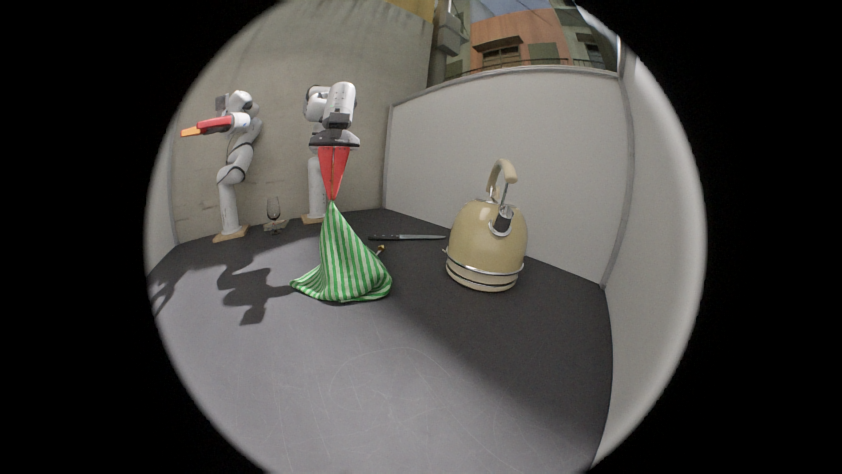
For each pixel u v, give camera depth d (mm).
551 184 484
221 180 383
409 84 1028
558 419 94
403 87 1012
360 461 65
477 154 665
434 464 72
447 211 842
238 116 232
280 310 238
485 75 513
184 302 113
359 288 306
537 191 527
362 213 1026
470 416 127
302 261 415
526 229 353
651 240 143
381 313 288
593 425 58
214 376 62
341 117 264
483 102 574
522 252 349
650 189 150
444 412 134
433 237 677
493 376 179
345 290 298
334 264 316
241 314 190
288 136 685
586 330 230
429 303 328
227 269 288
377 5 459
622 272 261
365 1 382
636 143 191
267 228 624
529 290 381
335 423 101
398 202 1112
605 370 131
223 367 86
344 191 1048
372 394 148
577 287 387
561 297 347
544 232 535
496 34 2396
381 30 647
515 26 1867
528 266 512
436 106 748
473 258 355
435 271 449
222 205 425
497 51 2689
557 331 245
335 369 170
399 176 1060
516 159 554
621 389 71
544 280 428
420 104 818
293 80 535
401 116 948
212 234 501
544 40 1641
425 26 797
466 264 369
